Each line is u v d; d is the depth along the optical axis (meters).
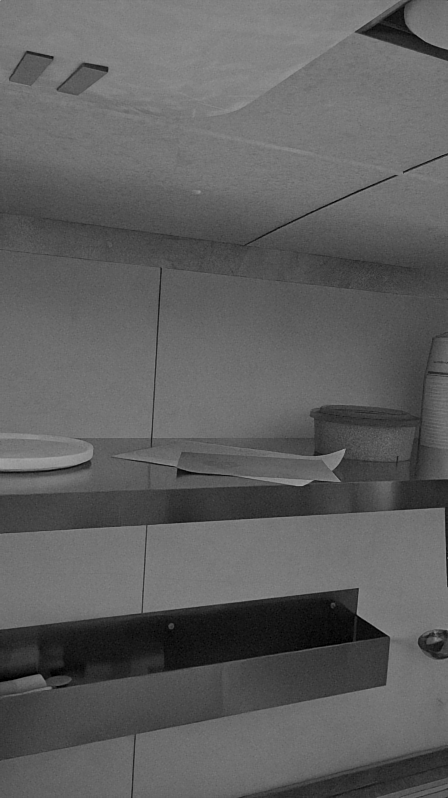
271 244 1.141
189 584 1.168
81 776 1.118
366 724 1.366
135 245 1.068
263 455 0.995
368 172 0.776
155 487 0.738
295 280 1.196
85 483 0.736
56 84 0.363
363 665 1.211
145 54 0.296
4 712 0.947
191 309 1.120
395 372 1.311
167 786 1.188
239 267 1.147
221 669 1.088
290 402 1.218
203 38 0.279
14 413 1.017
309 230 1.050
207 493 0.755
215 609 1.192
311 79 0.545
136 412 1.097
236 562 1.203
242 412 1.179
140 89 0.354
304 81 0.549
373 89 0.558
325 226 1.025
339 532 1.291
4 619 1.040
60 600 1.074
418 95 0.566
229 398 1.166
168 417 1.122
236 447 1.061
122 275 1.066
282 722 1.278
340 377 1.258
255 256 1.158
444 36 0.428
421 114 0.606
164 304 1.100
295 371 1.216
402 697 1.400
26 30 0.278
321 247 1.157
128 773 1.153
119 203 0.930
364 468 0.946
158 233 1.082
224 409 1.164
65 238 1.021
